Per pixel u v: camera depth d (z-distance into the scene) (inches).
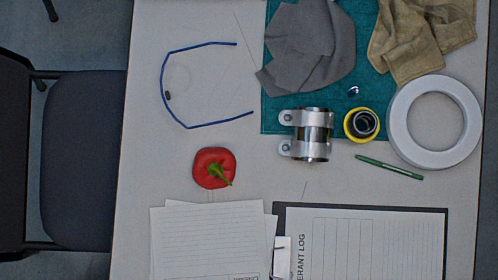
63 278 100.14
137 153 72.37
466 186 72.29
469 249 71.92
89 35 102.12
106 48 102.02
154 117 72.59
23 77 81.69
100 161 82.33
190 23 73.15
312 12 72.67
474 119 71.26
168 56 71.17
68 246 82.26
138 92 72.73
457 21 72.08
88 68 101.85
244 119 72.60
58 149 82.47
